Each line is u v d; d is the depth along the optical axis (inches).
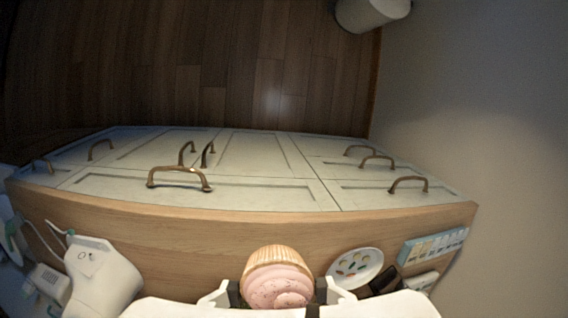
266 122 44.10
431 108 26.27
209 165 20.44
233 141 31.77
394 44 33.83
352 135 47.81
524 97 10.65
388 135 37.95
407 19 28.51
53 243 10.92
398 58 33.25
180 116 40.83
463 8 15.83
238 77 40.05
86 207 10.48
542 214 8.34
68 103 33.32
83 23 26.97
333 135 47.17
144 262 12.66
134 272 12.40
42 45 23.66
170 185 15.96
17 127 28.36
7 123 25.48
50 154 16.59
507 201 13.32
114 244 11.80
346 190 18.86
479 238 16.43
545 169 8.53
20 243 10.25
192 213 12.31
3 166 9.13
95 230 11.18
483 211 16.59
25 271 11.62
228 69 39.17
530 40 7.59
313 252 14.10
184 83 38.64
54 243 10.94
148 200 12.73
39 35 21.57
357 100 45.08
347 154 29.15
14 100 24.65
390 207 15.60
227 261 13.39
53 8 20.11
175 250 12.56
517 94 11.55
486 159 16.78
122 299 10.04
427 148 27.43
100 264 9.97
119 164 17.64
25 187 8.62
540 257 7.25
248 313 4.12
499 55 12.81
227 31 36.31
